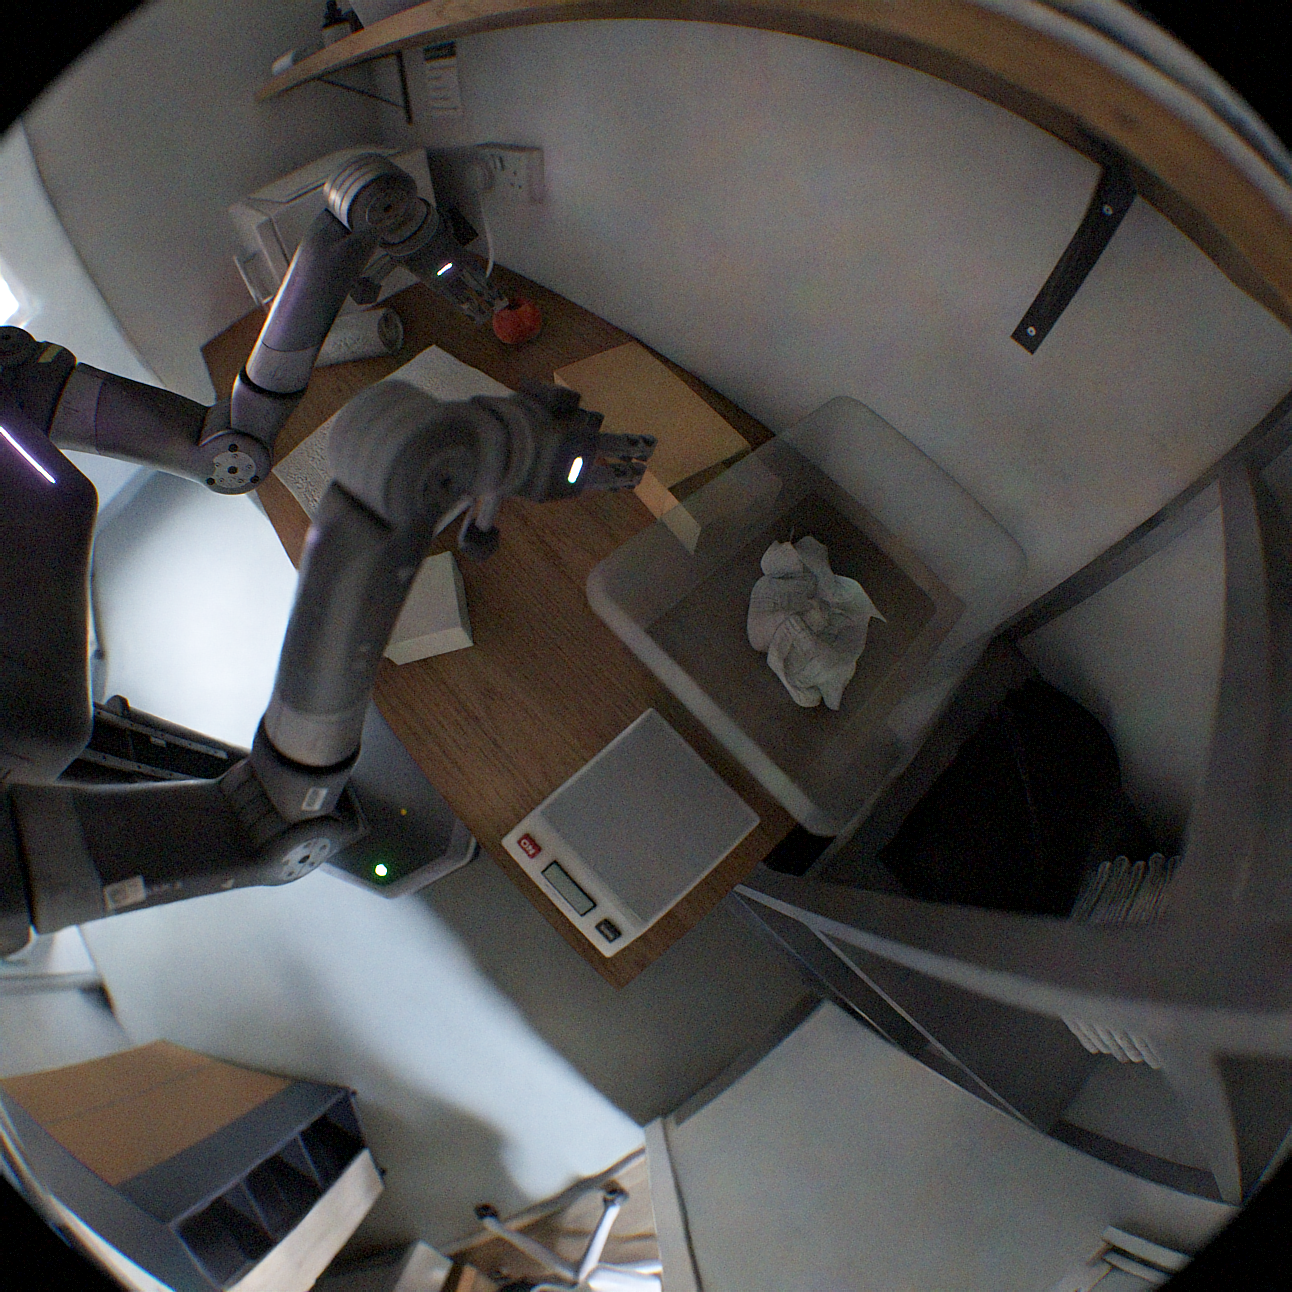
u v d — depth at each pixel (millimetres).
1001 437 355
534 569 504
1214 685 266
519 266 696
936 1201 300
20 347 129
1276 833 64
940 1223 256
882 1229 306
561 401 306
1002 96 82
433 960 1113
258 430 380
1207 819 90
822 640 447
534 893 400
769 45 188
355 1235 666
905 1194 349
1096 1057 303
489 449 251
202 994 958
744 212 372
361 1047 992
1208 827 88
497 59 320
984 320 290
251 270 644
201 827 235
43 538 180
